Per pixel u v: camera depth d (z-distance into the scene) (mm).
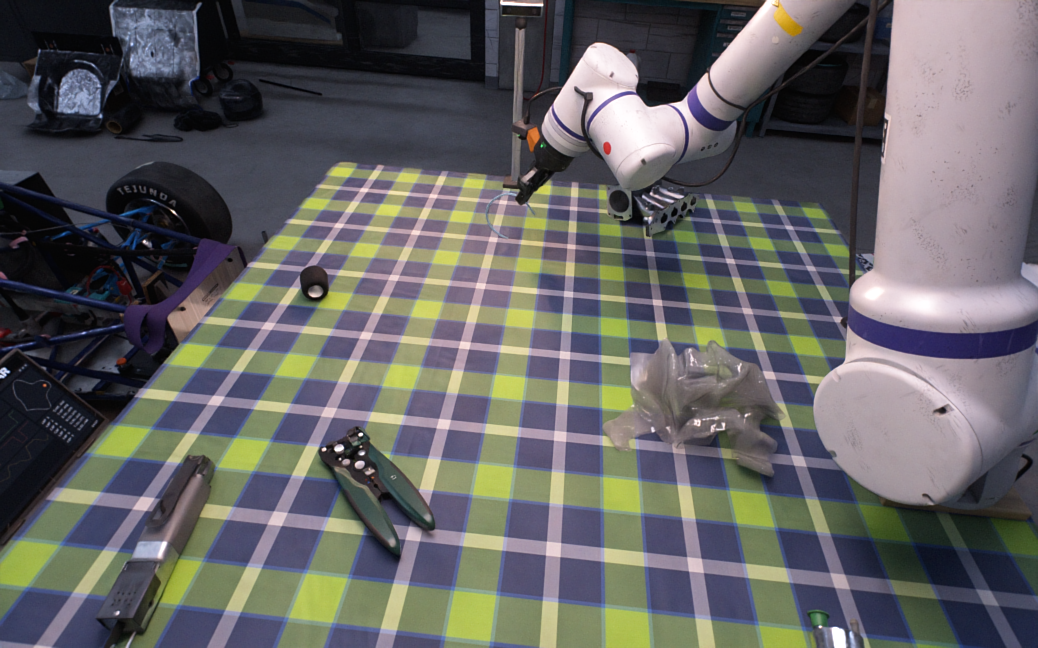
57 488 708
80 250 1994
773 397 895
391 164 3458
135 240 2262
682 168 3631
